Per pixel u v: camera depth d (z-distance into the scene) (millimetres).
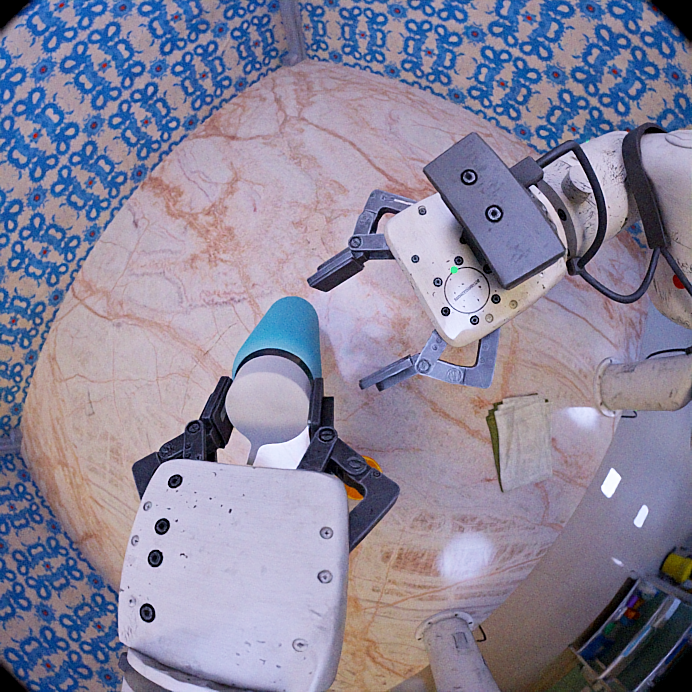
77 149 312
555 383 412
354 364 437
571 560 1074
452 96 500
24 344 419
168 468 112
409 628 355
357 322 446
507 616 1046
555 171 117
